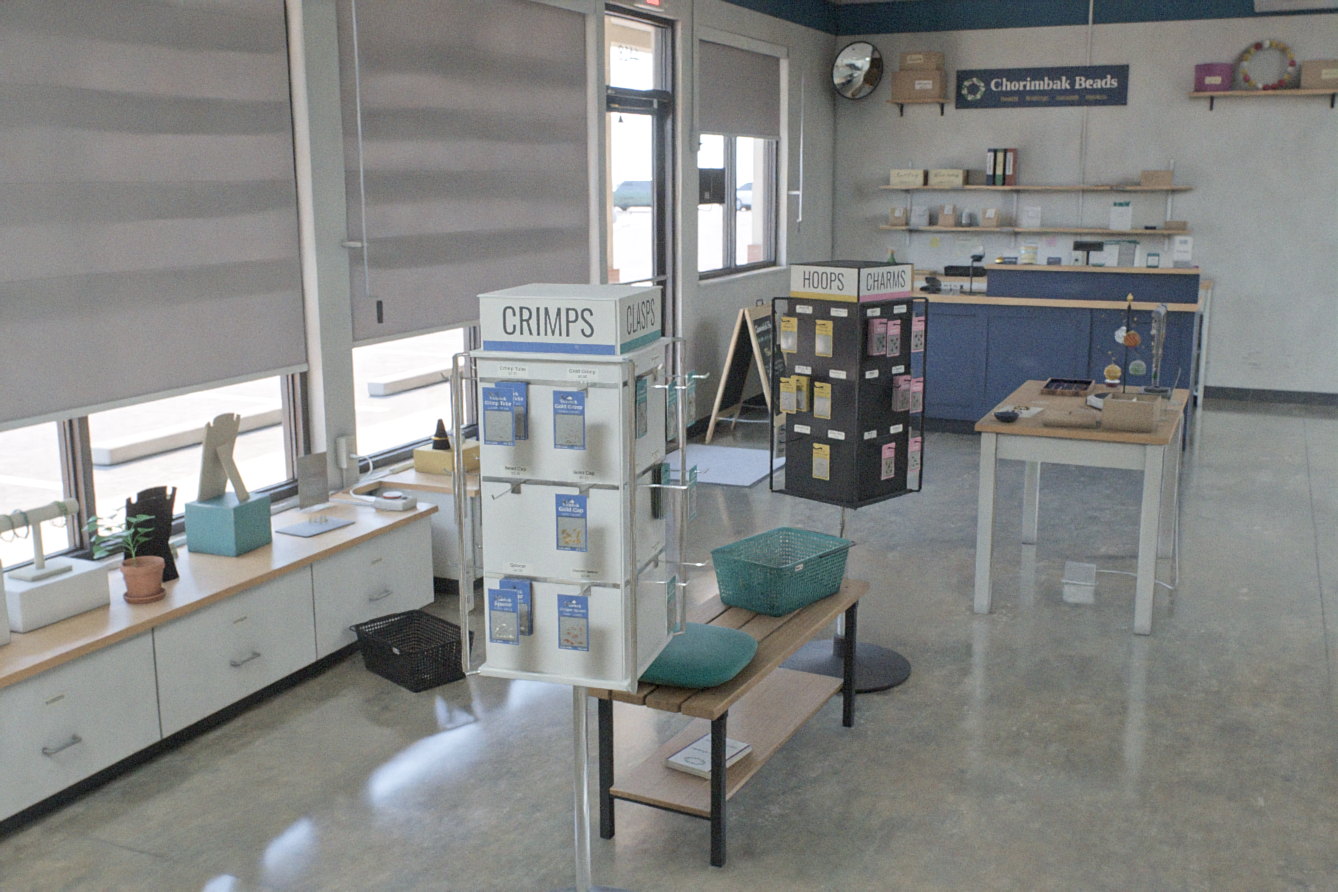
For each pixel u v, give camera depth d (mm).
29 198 4006
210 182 4681
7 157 3929
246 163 4840
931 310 8762
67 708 3569
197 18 4572
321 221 5174
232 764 3912
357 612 4707
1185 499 7061
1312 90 9312
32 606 3684
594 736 4102
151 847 3431
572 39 6979
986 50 10409
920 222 10659
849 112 10934
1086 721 4206
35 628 3699
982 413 8746
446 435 5623
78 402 4228
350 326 5387
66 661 3537
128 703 3765
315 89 5083
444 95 5951
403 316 5785
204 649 4025
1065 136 10286
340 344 5338
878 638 4961
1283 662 4709
